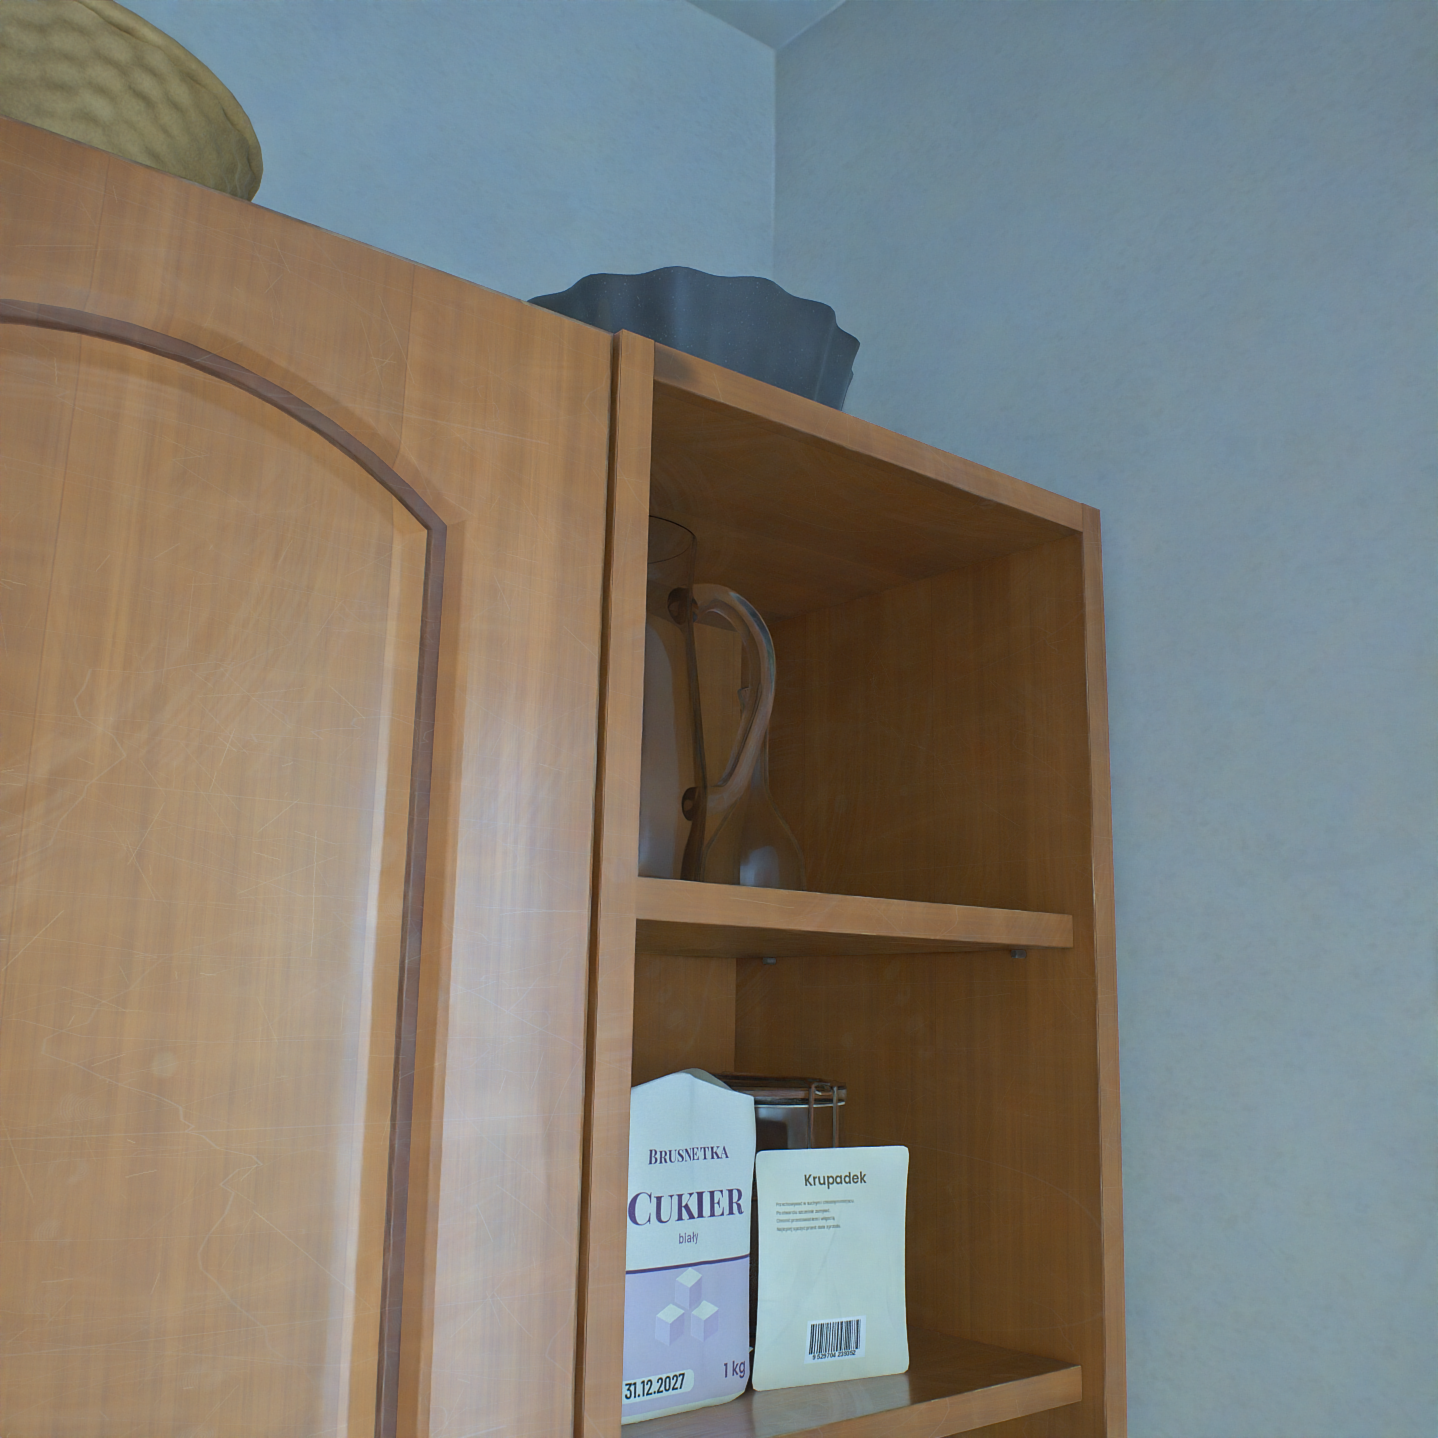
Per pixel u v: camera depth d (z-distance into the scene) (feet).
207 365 1.653
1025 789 2.683
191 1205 1.480
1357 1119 2.220
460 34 3.224
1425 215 2.345
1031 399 2.981
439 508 1.813
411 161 3.090
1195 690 2.571
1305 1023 2.313
